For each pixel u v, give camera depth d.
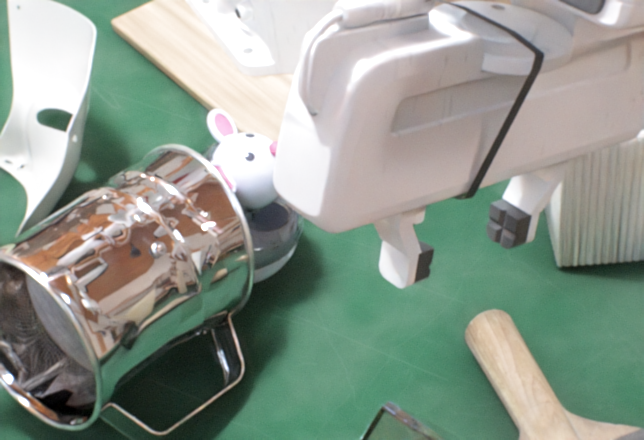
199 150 1.045
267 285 0.938
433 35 0.547
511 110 0.570
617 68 0.627
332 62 0.526
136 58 1.135
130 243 0.801
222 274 0.839
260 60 1.085
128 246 0.800
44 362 0.864
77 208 0.822
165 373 0.889
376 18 0.530
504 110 0.584
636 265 0.925
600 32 0.587
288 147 0.550
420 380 0.869
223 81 1.086
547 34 0.585
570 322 0.894
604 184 0.873
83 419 0.813
